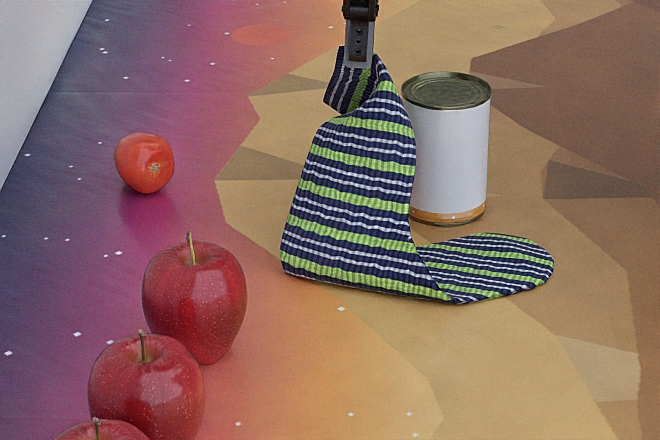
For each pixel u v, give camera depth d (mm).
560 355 1115
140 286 1208
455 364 1105
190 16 1741
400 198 1198
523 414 1050
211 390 1079
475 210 1293
